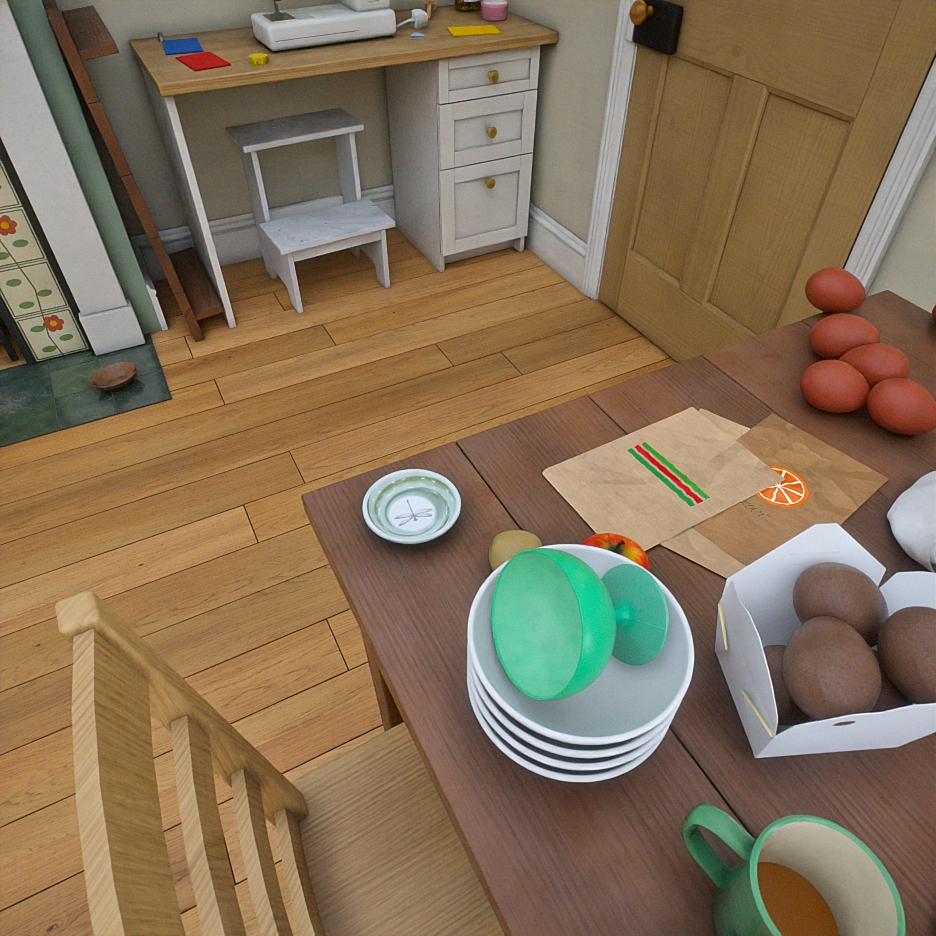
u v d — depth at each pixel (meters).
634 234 2.113
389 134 2.547
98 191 1.899
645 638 0.459
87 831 0.344
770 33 1.488
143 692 0.468
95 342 2.099
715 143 1.720
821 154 1.486
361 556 0.647
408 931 0.687
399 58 1.935
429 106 2.162
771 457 0.744
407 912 0.699
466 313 2.327
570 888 0.453
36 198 1.798
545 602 0.479
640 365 2.123
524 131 2.297
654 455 0.746
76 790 0.358
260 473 1.777
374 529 0.641
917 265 1.370
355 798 0.777
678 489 0.707
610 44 1.929
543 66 2.232
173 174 2.249
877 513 0.691
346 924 0.691
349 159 2.299
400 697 0.547
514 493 0.707
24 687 1.349
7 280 1.919
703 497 0.699
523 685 0.444
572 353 2.165
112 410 1.943
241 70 1.795
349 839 0.747
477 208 2.410
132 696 0.448
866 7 1.297
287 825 0.708
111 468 1.785
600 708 0.467
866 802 0.493
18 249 1.883
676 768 0.509
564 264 2.470
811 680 0.439
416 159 2.383
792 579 0.533
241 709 1.320
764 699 0.468
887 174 1.357
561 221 2.430
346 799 0.776
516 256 2.614
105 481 1.751
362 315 2.313
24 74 1.627
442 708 0.541
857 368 0.803
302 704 1.328
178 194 2.335
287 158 2.429
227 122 2.266
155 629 1.445
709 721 0.535
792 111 1.513
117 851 0.346
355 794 0.780
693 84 1.730
